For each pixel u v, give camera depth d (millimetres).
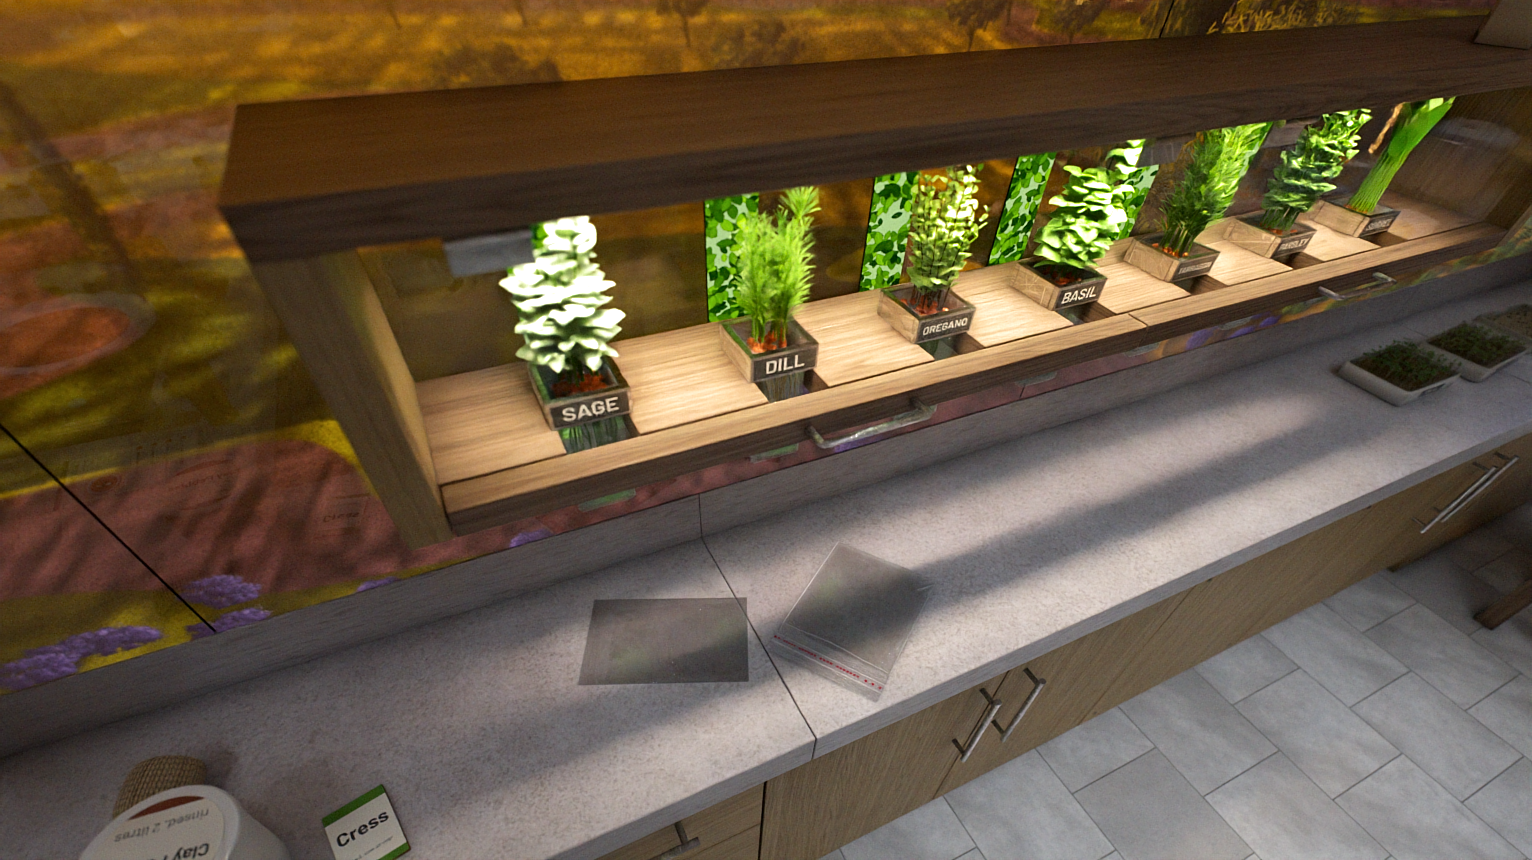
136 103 530
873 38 742
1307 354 1737
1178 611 1406
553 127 535
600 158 488
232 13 519
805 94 632
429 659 1013
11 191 533
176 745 906
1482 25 958
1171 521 1279
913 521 1256
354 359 501
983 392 1284
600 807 867
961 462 1382
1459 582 2353
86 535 741
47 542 728
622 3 622
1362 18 1043
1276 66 793
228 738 915
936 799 1753
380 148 487
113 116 529
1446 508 1750
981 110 613
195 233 602
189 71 531
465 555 999
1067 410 1455
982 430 1365
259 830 756
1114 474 1372
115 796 856
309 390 738
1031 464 1385
